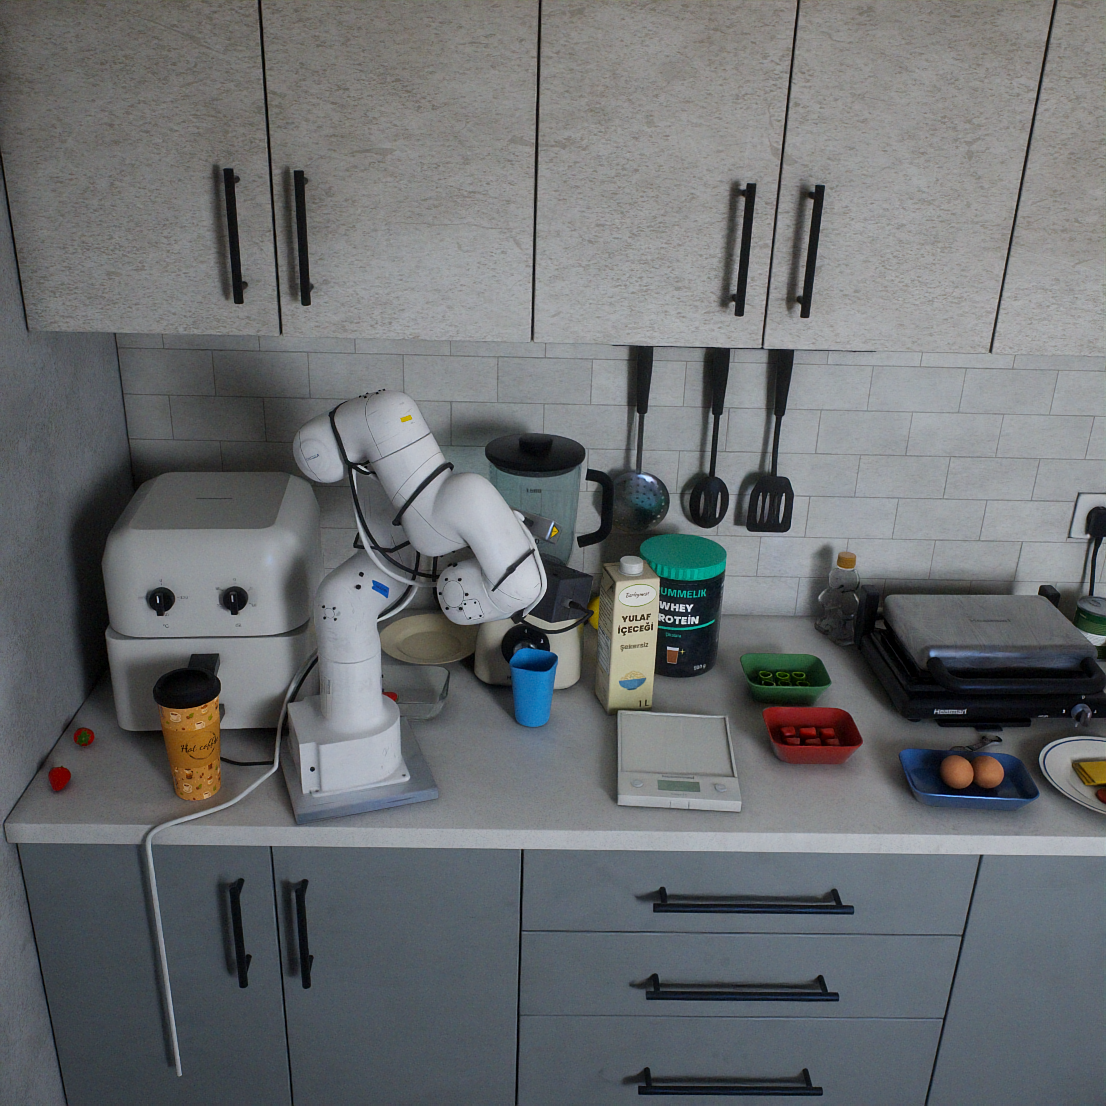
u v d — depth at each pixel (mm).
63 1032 1615
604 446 1906
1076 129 1411
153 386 1851
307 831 1462
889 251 1466
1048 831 1496
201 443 1891
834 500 1952
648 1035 1637
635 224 1447
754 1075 1672
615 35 1359
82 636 1709
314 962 1572
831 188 1434
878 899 1545
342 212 1435
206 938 1552
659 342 1508
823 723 1683
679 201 1437
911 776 1584
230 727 1610
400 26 1351
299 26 1349
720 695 1783
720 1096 1688
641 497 1892
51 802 1491
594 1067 1660
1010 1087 1691
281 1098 1674
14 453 1466
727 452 1914
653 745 1622
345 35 1354
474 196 1430
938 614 1791
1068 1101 1704
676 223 1447
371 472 1363
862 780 1588
